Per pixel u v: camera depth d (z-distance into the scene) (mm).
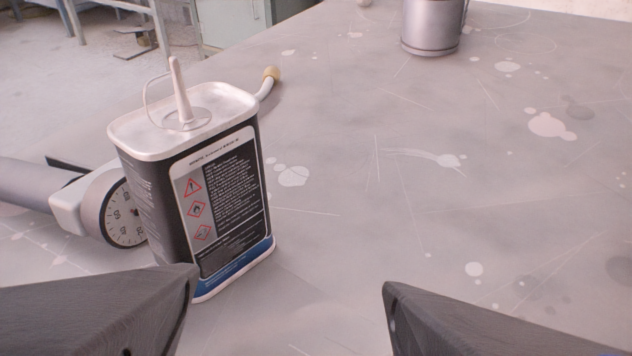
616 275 287
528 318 264
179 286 79
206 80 528
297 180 373
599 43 580
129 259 310
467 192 355
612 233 316
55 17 3649
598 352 58
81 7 3274
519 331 66
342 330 261
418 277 290
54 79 2719
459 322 67
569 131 420
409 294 87
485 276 289
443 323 66
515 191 354
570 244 309
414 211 339
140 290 68
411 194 355
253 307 276
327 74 531
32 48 3128
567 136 412
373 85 505
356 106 469
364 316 268
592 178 364
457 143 409
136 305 59
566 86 490
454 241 314
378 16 686
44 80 2712
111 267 304
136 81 2664
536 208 338
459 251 307
